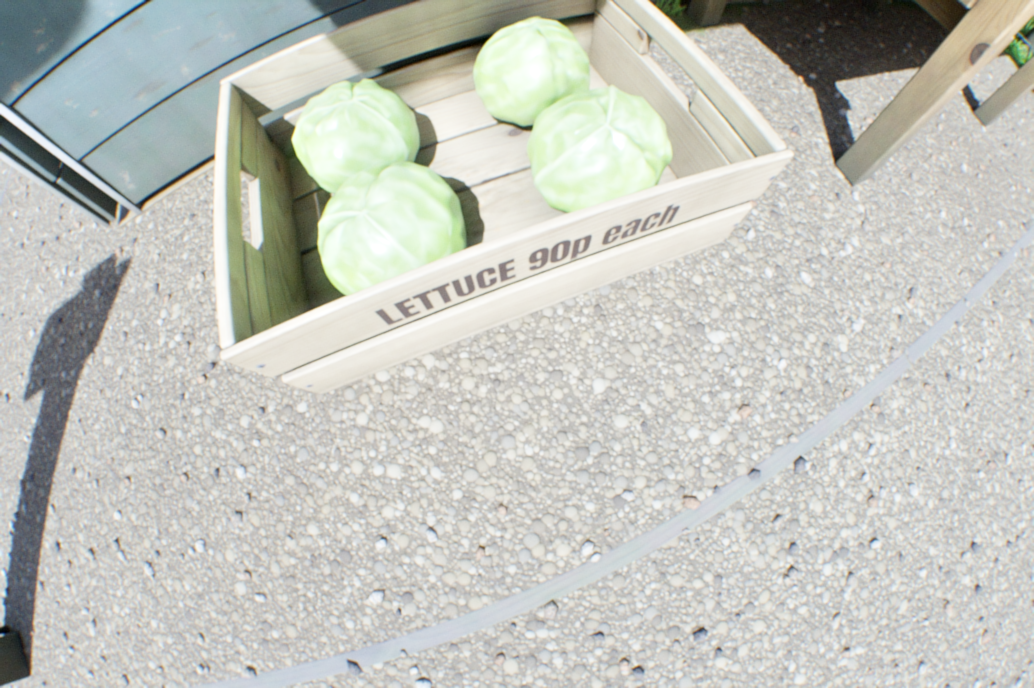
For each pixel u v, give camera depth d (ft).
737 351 1.295
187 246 1.539
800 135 1.595
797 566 1.062
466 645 1.052
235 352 0.812
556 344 1.330
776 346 1.293
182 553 1.138
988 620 0.875
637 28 1.251
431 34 1.330
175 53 1.116
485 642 1.053
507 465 1.220
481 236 1.431
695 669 0.987
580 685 0.997
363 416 1.282
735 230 1.438
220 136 1.035
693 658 1.000
